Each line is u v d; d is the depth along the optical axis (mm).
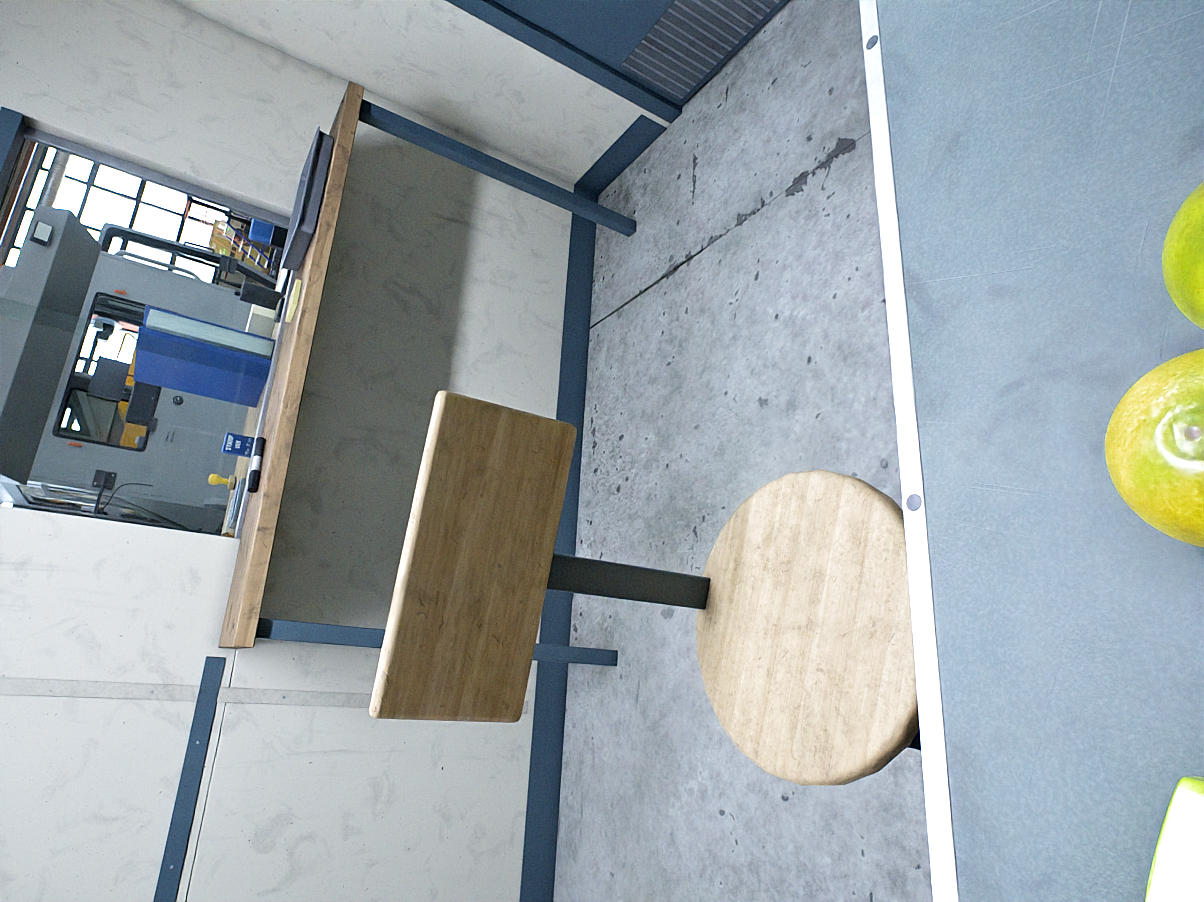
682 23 1900
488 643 721
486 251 2260
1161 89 323
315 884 1598
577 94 2135
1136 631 287
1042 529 327
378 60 2054
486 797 1851
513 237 2330
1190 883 240
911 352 409
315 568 1761
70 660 1461
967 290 386
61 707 1436
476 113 2230
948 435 378
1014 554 335
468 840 1800
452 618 701
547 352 2293
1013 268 366
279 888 1560
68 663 1459
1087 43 358
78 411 9329
